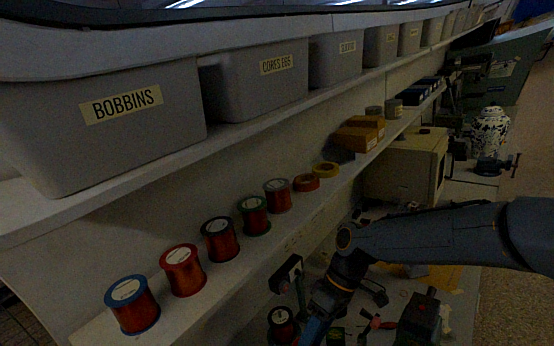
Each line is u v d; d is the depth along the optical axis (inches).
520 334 72.07
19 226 12.94
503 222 12.74
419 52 56.34
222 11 32.03
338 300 21.69
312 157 50.99
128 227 27.28
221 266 29.65
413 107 72.33
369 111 56.95
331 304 21.22
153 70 16.95
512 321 74.41
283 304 46.23
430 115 117.31
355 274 22.13
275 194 35.82
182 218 31.86
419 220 16.90
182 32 28.77
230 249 30.08
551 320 75.32
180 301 26.18
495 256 13.01
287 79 27.25
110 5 210.51
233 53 21.65
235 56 21.84
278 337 39.12
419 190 61.10
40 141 13.76
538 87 256.60
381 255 19.32
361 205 68.57
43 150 13.92
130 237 27.59
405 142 62.41
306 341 22.71
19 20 21.62
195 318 24.16
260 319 44.35
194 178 32.23
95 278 25.53
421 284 45.05
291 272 36.69
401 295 43.66
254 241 32.54
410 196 63.02
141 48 25.92
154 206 29.05
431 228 15.82
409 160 59.72
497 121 72.65
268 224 34.89
